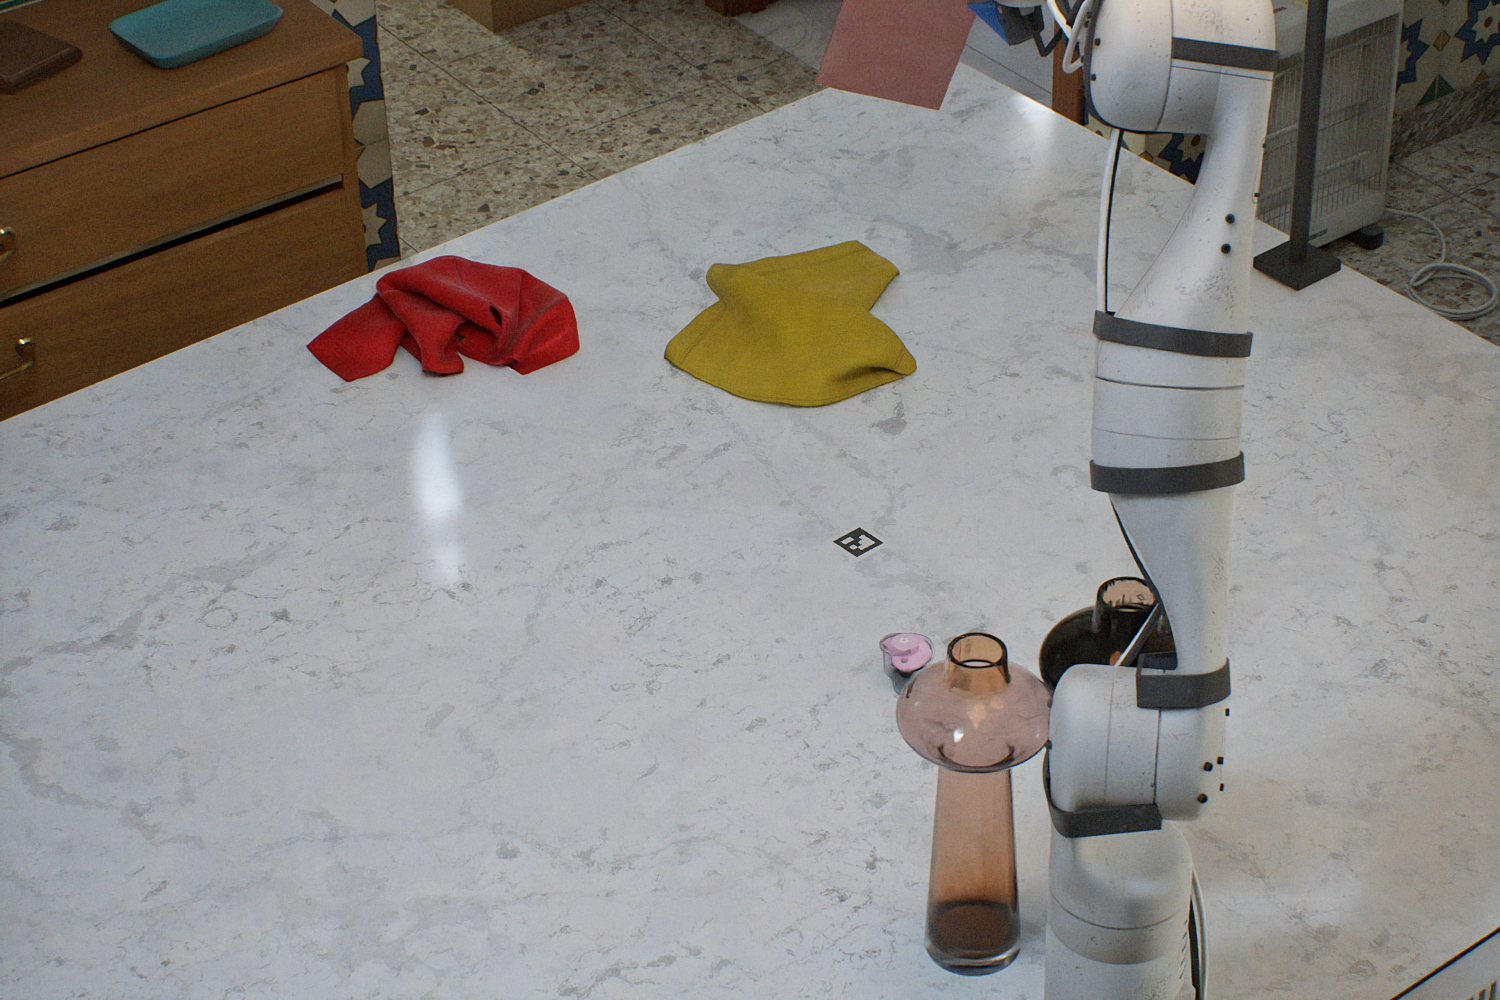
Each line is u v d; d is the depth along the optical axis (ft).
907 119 10.781
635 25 17.373
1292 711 8.126
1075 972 6.720
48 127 9.849
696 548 8.776
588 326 9.743
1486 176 15.766
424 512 8.952
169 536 8.889
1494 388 9.330
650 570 8.698
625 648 8.414
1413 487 8.927
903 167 10.509
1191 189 10.339
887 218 10.236
